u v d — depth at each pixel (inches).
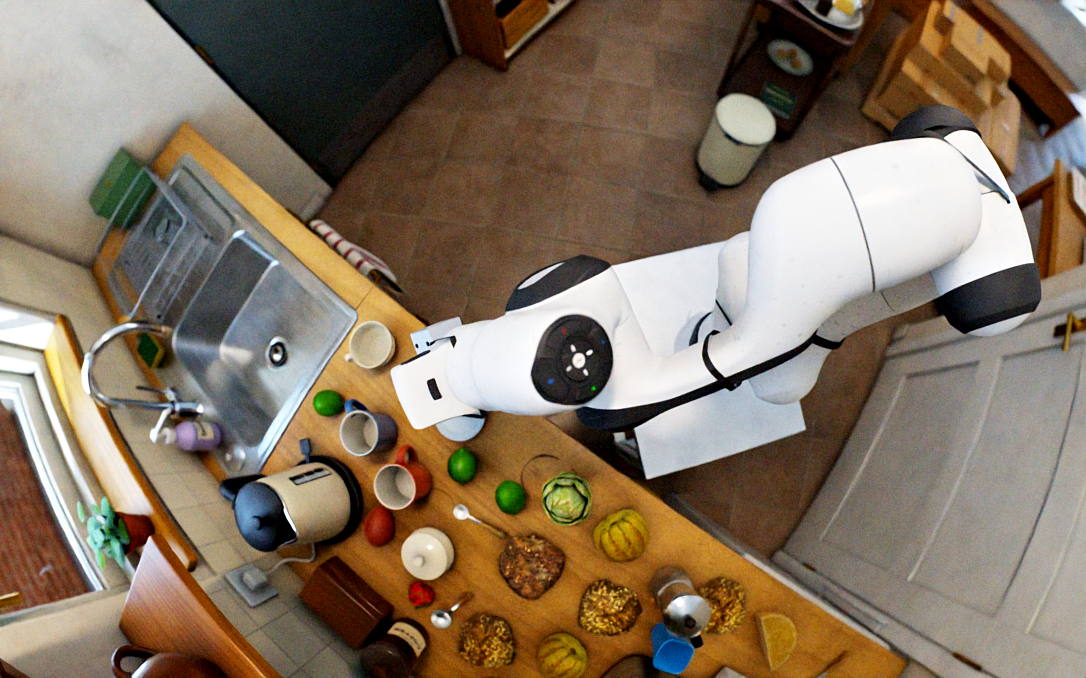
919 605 28.67
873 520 44.71
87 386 20.19
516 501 28.44
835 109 72.76
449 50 76.94
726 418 34.97
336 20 51.37
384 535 28.53
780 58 69.19
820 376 64.24
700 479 63.01
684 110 74.12
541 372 12.20
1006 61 48.21
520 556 28.08
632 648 27.76
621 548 25.91
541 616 28.68
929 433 43.45
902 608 30.50
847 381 63.71
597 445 65.01
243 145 52.24
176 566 14.20
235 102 46.39
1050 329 28.27
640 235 70.24
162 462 27.55
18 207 24.55
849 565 42.93
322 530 26.29
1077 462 18.97
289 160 62.19
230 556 25.78
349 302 33.81
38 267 27.43
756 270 12.05
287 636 23.23
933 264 9.22
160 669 10.15
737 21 78.04
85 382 19.96
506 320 13.94
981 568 24.53
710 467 63.21
